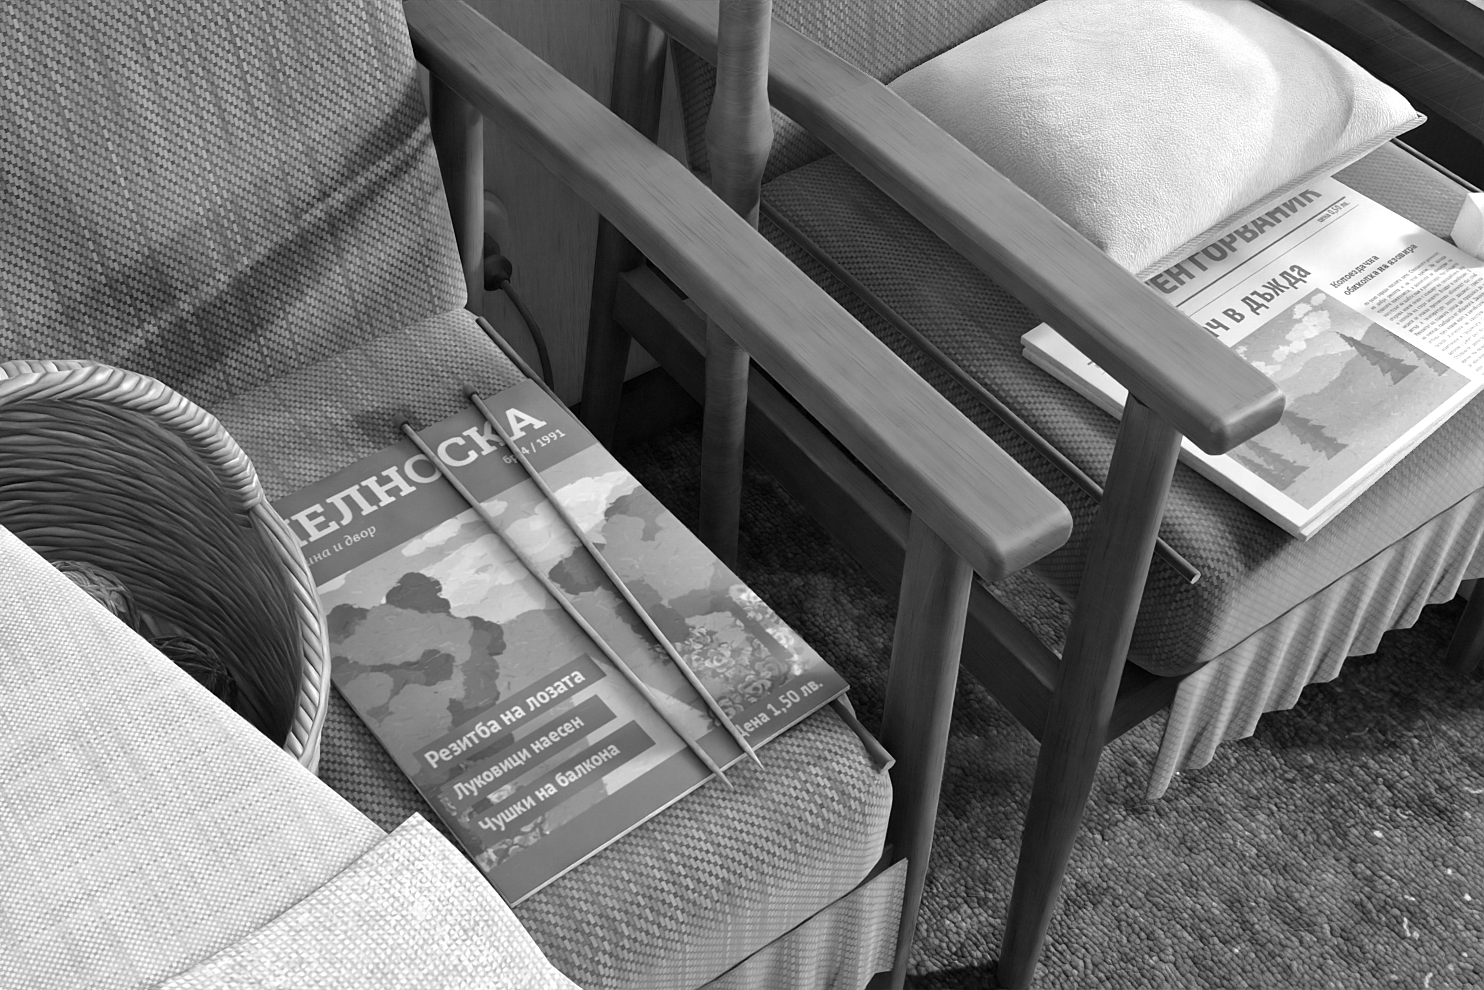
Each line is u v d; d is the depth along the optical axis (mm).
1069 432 1007
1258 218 1134
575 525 928
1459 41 1304
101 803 371
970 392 1039
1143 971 1235
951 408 780
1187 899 1277
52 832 366
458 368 1022
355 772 823
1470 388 1026
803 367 795
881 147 915
